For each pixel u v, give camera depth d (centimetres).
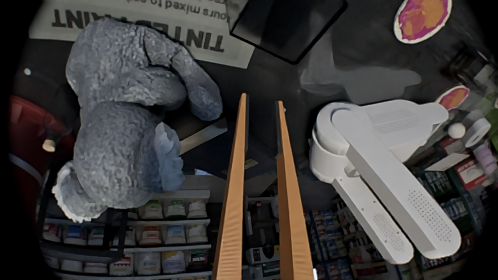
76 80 21.5
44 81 27.7
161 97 21.8
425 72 38.8
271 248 335.8
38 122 31.3
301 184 384.4
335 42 31.0
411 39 29.7
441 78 40.9
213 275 6.9
